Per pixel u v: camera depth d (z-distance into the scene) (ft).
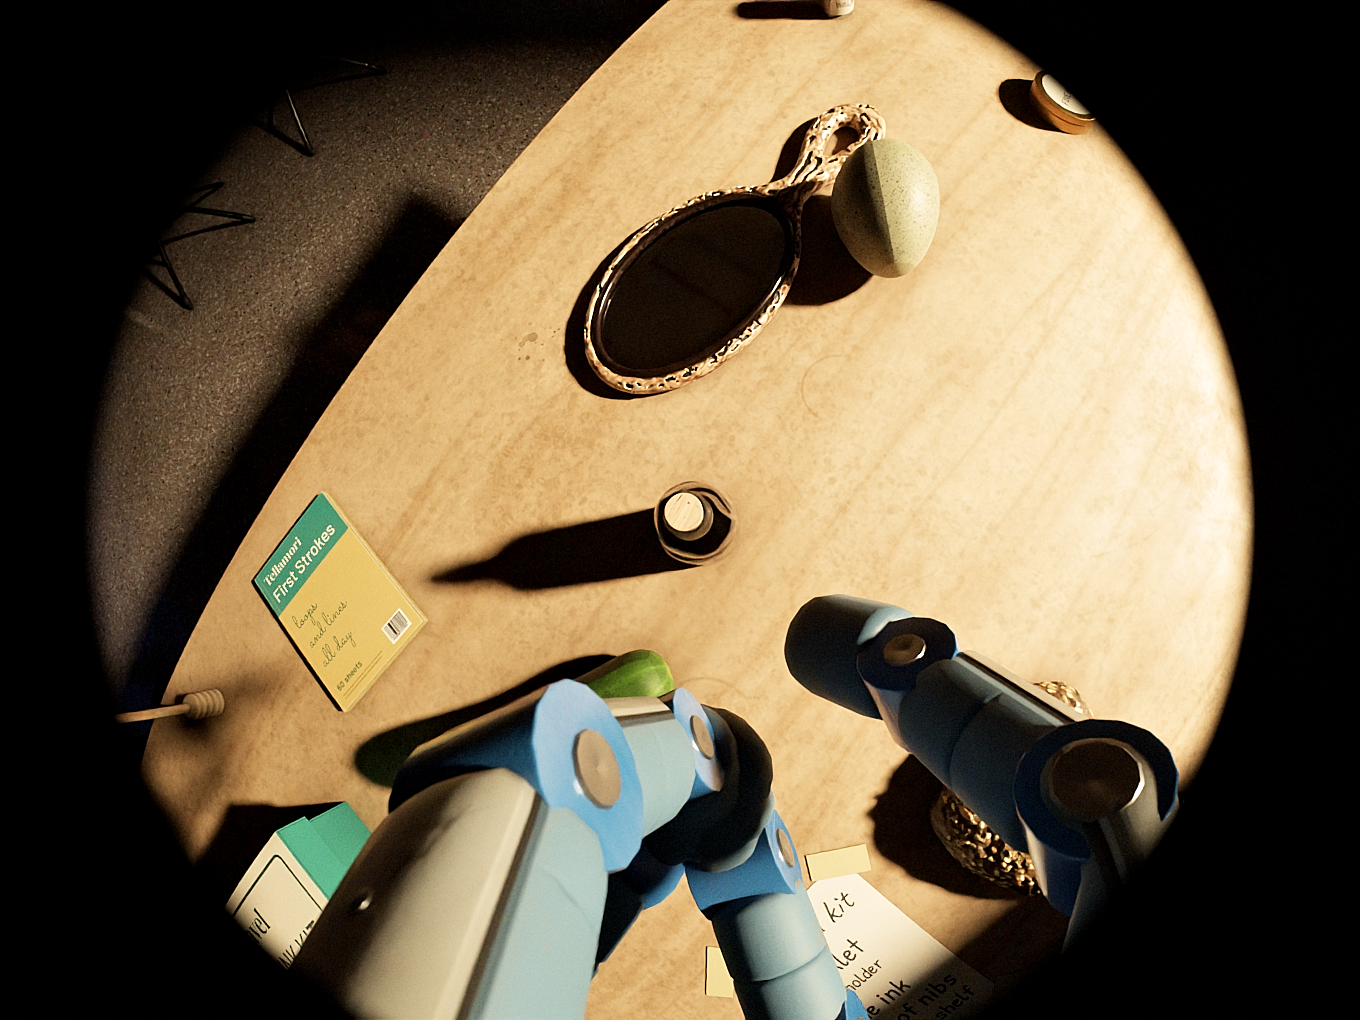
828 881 0.880
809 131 0.986
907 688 0.236
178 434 4.897
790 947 0.239
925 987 0.824
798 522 0.953
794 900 0.254
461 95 4.652
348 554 1.092
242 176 5.187
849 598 0.315
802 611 0.324
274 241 4.904
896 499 0.927
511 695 1.017
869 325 0.964
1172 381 0.850
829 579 0.934
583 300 1.072
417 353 1.132
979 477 0.904
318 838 0.926
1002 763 0.179
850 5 0.998
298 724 1.101
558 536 1.032
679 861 0.264
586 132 1.116
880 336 0.959
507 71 4.585
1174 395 0.848
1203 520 0.818
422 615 1.066
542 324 1.083
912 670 0.242
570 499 1.035
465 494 1.076
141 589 4.825
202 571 4.647
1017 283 0.921
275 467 4.576
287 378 4.654
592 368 1.023
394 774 1.047
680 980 0.906
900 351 0.950
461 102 4.640
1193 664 0.798
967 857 0.776
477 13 4.788
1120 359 0.874
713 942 0.904
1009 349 0.914
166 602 4.722
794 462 0.965
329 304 4.649
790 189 0.979
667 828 0.257
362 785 1.058
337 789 1.069
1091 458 0.870
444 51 4.788
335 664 1.074
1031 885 0.730
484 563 1.054
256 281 4.888
